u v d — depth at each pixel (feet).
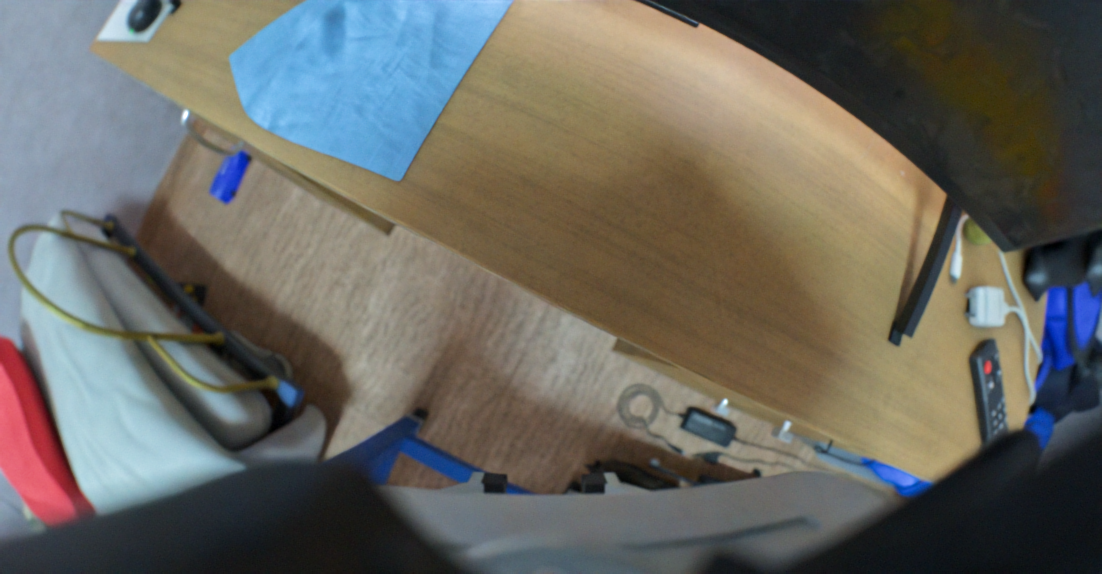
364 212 2.762
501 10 0.976
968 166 0.623
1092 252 0.600
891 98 0.637
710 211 0.918
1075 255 0.694
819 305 0.897
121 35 0.958
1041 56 0.296
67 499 1.028
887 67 0.580
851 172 0.955
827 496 0.316
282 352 3.148
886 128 0.718
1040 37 0.273
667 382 3.244
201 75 0.936
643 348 0.884
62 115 1.589
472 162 0.914
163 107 2.722
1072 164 0.374
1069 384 1.225
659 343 0.871
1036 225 0.566
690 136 0.944
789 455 3.163
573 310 0.876
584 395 3.208
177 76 0.935
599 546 0.220
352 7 0.929
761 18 0.667
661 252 0.900
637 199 0.915
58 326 1.249
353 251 3.302
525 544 0.216
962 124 0.552
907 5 0.436
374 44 0.952
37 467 0.894
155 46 0.956
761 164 0.942
